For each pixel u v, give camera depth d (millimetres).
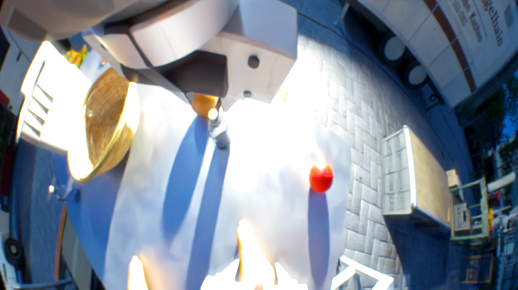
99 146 209
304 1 1739
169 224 210
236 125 295
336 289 593
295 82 564
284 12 53
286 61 53
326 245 234
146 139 255
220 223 228
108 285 126
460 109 2631
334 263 222
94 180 192
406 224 763
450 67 710
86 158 167
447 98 974
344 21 1759
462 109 2545
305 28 1399
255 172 267
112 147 157
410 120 1246
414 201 497
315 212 254
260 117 309
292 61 52
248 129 296
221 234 221
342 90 1122
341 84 1148
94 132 205
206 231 219
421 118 1363
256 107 316
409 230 745
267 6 51
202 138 275
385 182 837
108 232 168
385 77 1421
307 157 292
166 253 191
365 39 1700
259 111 314
